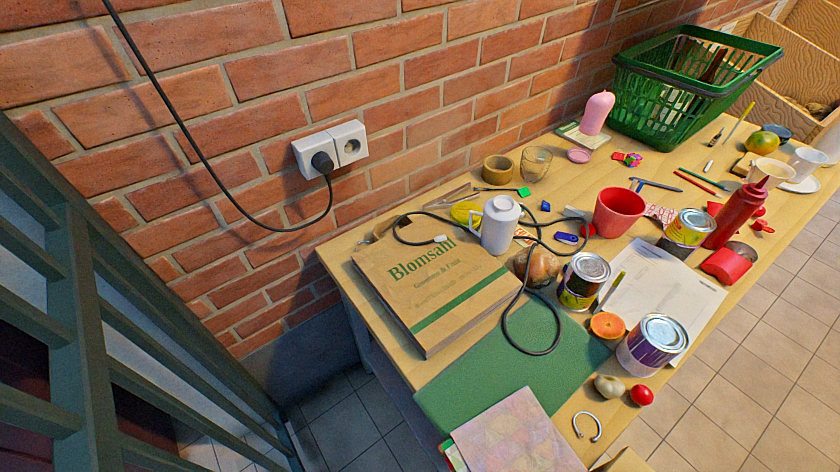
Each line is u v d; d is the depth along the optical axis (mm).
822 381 1394
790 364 1440
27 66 432
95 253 516
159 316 637
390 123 821
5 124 432
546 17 919
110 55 470
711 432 1277
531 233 914
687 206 977
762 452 1234
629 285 803
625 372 673
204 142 603
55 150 494
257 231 778
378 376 1221
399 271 787
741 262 811
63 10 422
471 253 820
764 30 1686
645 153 1144
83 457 290
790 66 1670
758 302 1634
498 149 1144
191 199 650
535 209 974
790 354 1468
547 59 1019
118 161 547
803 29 1976
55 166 506
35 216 441
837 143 1035
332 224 902
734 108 1439
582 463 567
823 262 1785
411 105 826
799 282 1706
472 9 765
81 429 304
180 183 621
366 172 869
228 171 660
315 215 854
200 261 738
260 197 734
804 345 1494
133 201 593
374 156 850
